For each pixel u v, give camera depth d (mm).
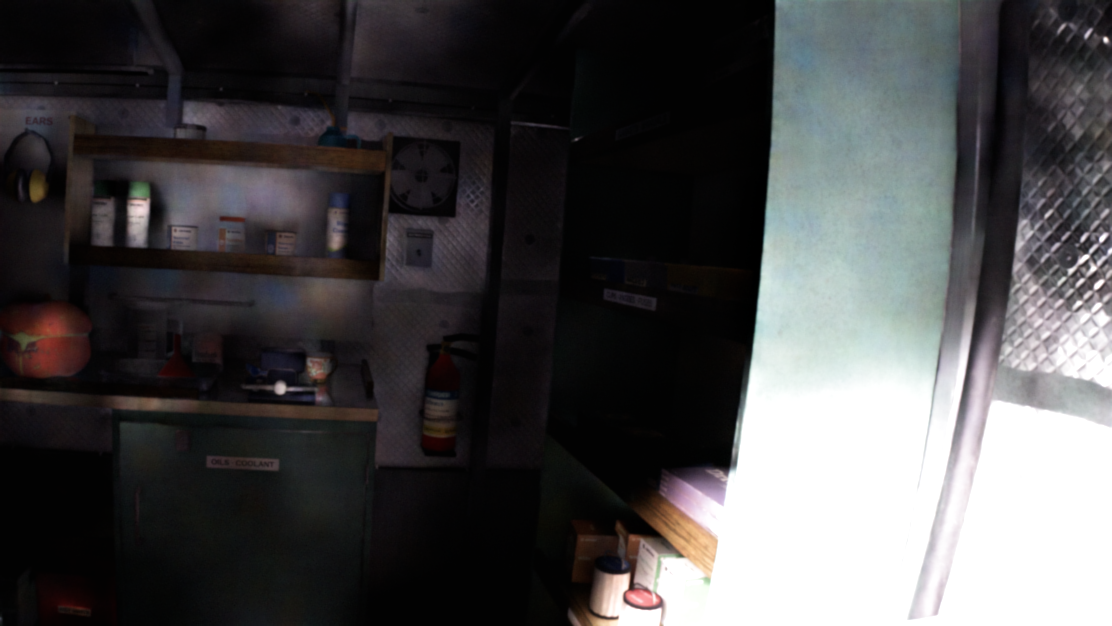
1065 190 758
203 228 2056
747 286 1138
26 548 1700
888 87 875
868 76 870
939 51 878
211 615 1760
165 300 1998
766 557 929
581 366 1729
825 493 929
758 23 1516
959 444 842
